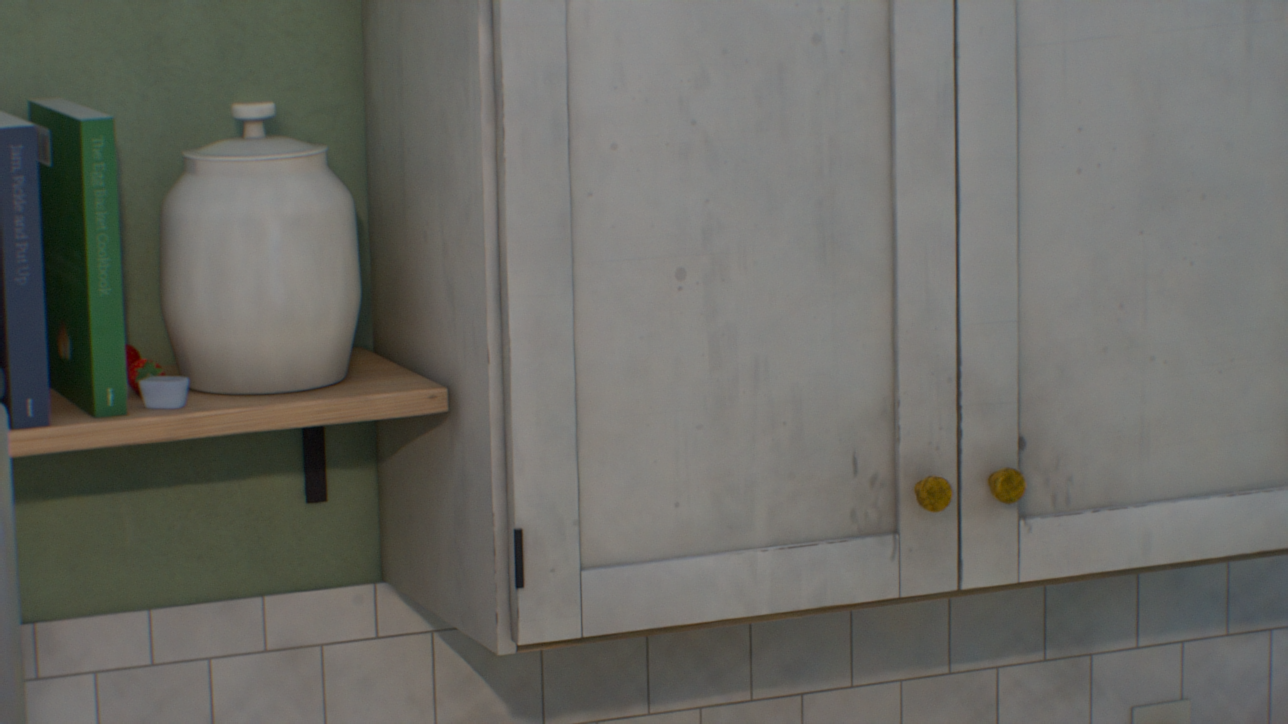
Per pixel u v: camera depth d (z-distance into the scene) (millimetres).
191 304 3063
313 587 3339
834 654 3561
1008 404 3210
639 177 3036
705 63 3040
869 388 3161
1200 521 3315
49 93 3149
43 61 3141
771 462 3138
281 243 3043
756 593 3148
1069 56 3175
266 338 3058
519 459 3035
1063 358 3232
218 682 3313
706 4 3029
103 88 3167
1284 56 3263
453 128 3048
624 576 3095
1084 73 3185
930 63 3114
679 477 3106
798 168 3093
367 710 3377
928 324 3163
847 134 3105
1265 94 3263
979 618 3618
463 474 3116
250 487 3296
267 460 3297
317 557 3335
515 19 2956
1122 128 3211
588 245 3030
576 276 3032
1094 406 3255
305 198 3053
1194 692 3739
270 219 3037
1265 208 3286
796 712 3557
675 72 3030
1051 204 3197
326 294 3073
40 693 3247
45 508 3222
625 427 3076
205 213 3042
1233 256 3283
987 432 3207
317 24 3234
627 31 3006
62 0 3137
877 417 3170
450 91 3045
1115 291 3240
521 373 3021
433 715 3405
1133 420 3274
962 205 3153
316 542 3332
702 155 3055
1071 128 3190
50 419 2998
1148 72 3210
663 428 3091
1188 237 3260
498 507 3058
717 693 3519
